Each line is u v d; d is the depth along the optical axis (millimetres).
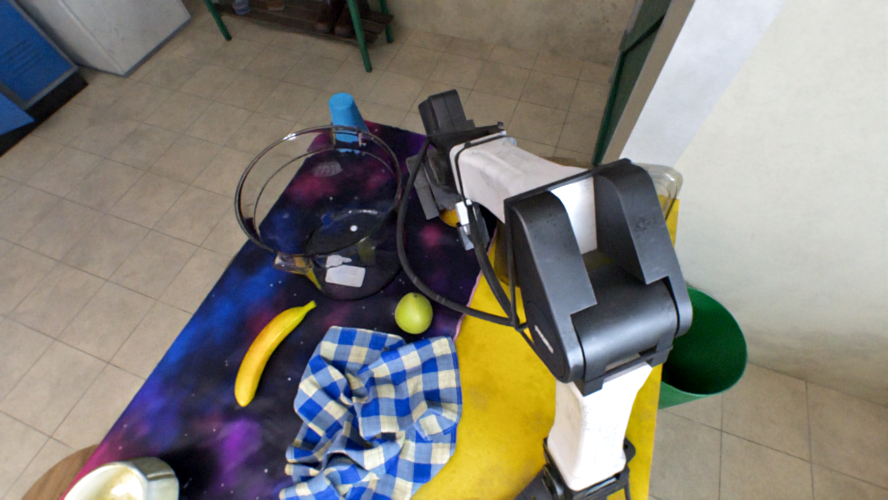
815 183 684
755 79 578
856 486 1136
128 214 1693
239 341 639
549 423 567
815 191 697
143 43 2166
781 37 524
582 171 272
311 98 2028
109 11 1976
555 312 233
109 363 1375
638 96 783
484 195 368
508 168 317
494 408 579
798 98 579
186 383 608
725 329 1018
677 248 956
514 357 615
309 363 598
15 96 1847
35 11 1908
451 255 706
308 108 1992
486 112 1941
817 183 683
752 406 1248
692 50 575
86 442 1251
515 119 1911
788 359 1209
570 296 234
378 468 515
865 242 750
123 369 1363
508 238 258
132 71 2164
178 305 1476
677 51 584
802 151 644
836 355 1100
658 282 249
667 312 246
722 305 999
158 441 569
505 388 592
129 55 2118
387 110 1968
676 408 1252
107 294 1507
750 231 828
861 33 491
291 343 635
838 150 622
